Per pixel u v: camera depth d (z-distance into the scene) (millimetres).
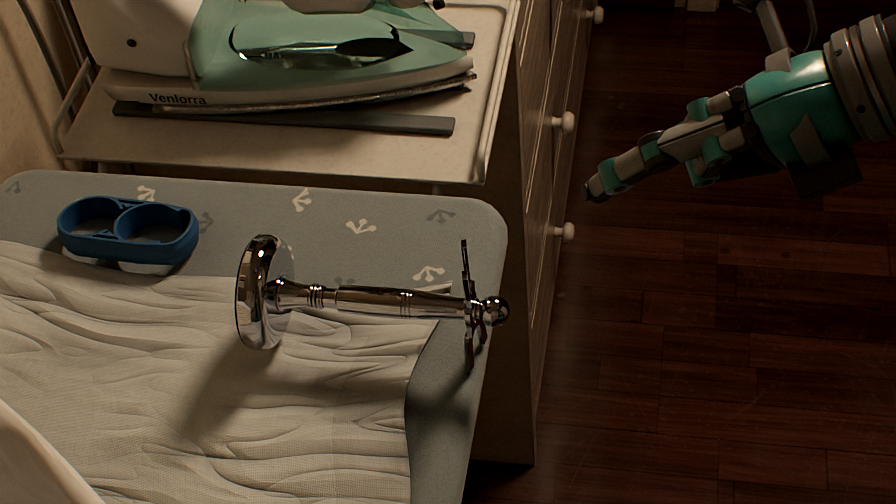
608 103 2195
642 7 2350
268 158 928
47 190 897
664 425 1758
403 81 940
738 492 1681
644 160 633
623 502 1684
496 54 986
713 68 2235
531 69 1302
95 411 766
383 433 737
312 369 774
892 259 1922
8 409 591
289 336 792
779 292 1896
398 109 952
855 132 614
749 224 1989
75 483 561
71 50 1131
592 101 2201
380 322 793
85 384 779
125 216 848
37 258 851
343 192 876
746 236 1973
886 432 1725
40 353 797
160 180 896
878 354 1810
